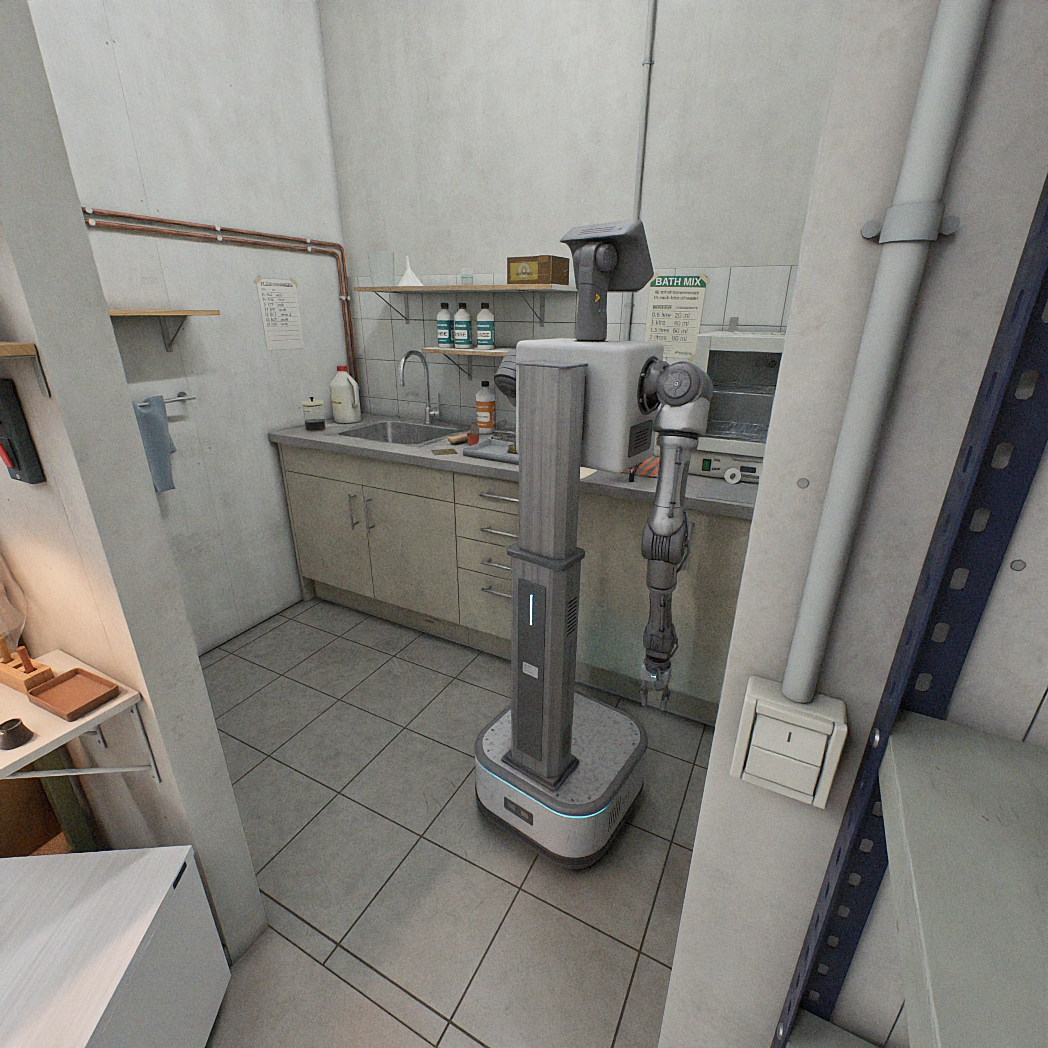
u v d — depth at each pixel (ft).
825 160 0.978
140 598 3.069
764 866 1.551
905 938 0.810
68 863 3.340
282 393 8.320
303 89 7.728
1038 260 0.799
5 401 2.685
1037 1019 0.666
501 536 6.927
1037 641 1.068
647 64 6.073
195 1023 3.454
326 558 8.722
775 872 1.540
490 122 7.143
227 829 3.902
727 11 5.664
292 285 8.131
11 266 2.363
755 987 1.721
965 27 0.793
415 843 5.150
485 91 7.044
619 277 3.901
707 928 1.734
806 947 1.477
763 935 1.636
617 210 6.780
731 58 5.775
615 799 4.753
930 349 0.996
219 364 7.356
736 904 1.645
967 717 1.172
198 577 7.639
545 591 4.075
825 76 5.477
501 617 7.384
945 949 0.739
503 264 7.700
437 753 6.191
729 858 1.600
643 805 5.560
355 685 7.299
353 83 7.854
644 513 5.911
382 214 8.337
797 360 1.101
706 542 5.693
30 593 3.573
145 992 2.961
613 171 6.656
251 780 5.819
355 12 7.498
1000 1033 0.653
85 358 2.635
